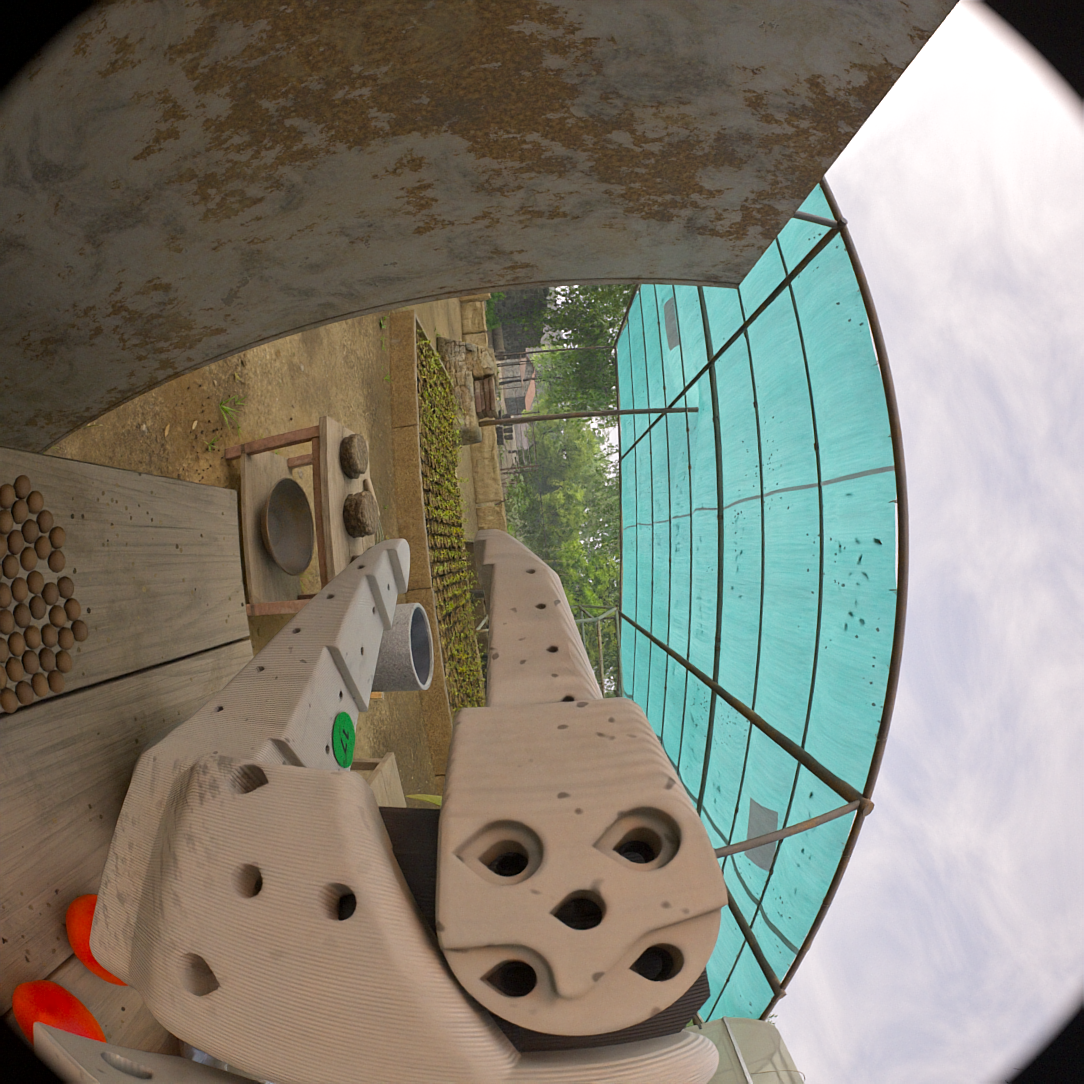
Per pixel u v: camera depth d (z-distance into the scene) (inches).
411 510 138.90
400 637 72.72
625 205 9.99
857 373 79.83
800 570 115.19
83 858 4.23
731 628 161.78
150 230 6.14
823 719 95.22
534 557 3.35
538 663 2.42
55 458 5.76
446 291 14.11
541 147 7.55
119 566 8.18
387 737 105.70
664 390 253.14
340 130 5.81
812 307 92.38
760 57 3.83
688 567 221.06
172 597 10.36
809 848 86.98
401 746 114.50
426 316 201.53
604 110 6.28
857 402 81.47
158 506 9.95
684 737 213.12
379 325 127.83
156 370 13.27
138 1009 2.70
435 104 5.72
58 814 4.10
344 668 2.69
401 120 6.01
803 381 106.85
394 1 2.64
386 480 131.75
